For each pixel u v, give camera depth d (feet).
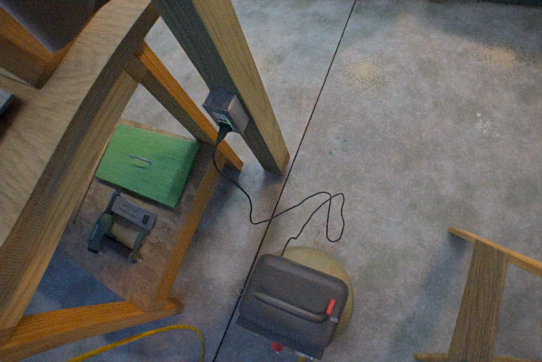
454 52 3.873
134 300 2.655
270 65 4.371
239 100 2.065
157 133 3.187
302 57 4.313
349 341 2.914
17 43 1.211
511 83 3.537
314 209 3.503
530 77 3.510
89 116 1.324
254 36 4.660
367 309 2.999
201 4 1.267
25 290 1.353
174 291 3.466
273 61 4.388
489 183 3.170
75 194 1.530
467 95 3.608
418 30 4.121
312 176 3.648
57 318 1.767
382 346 2.825
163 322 3.350
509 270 2.802
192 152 3.004
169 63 4.840
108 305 2.356
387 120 3.710
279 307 1.888
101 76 1.315
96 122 1.540
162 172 2.996
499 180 3.154
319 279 2.116
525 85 3.486
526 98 3.422
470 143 3.384
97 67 1.319
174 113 2.529
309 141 3.815
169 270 2.829
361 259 3.202
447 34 4.004
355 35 4.289
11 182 1.180
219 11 1.419
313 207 3.514
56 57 1.396
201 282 3.448
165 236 2.828
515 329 2.602
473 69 3.721
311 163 3.708
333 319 1.993
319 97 4.016
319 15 4.573
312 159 3.723
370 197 3.421
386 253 3.168
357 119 3.794
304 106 4.008
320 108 3.951
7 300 1.280
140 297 2.655
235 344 3.119
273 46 4.500
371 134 3.687
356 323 2.969
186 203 2.907
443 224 3.138
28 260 1.330
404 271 3.058
